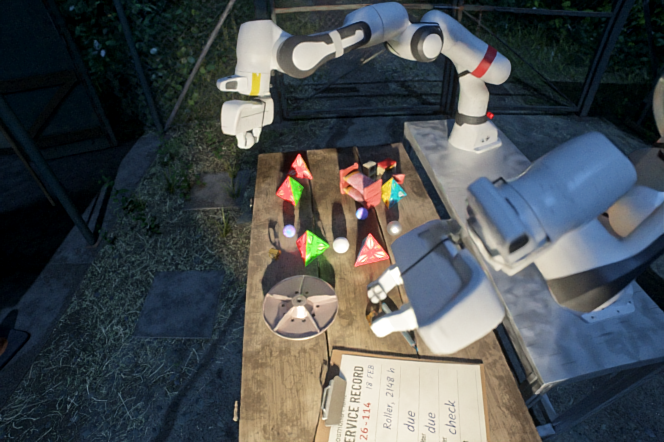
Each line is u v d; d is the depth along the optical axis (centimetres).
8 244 214.4
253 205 112.4
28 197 257.4
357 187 106.3
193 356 154.4
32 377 144.1
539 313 75.6
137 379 144.6
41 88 262.5
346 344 74.6
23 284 186.8
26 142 159.7
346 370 69.4
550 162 32.0
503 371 67.1
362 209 103.5
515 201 31.7
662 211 31.5
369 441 58.2
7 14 226.3
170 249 208.9
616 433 119.0
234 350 157.2
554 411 115.6
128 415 132.0
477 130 125.9
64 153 303.5
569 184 30.0
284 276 89.8
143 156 297.2
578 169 30.1
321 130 317.5
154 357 153.4
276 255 94.5
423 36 89.3
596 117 335.7
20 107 267.3
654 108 34.6
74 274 192.7
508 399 62.5
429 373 67.8
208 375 147.3
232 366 150.9
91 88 273.9
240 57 79.5
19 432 126.8
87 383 142.2
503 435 57.4
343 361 71.0
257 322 79.4
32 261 201.4
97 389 140.2
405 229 101.5
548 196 30.8
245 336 76.6
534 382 67.5
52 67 254.8
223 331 165.1
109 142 309.3
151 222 212.8
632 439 117.3
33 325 165.0
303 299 79.2
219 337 162.5
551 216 30.6
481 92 118.7
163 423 130.0
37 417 130.9
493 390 64.2
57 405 134.5
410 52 94.5
